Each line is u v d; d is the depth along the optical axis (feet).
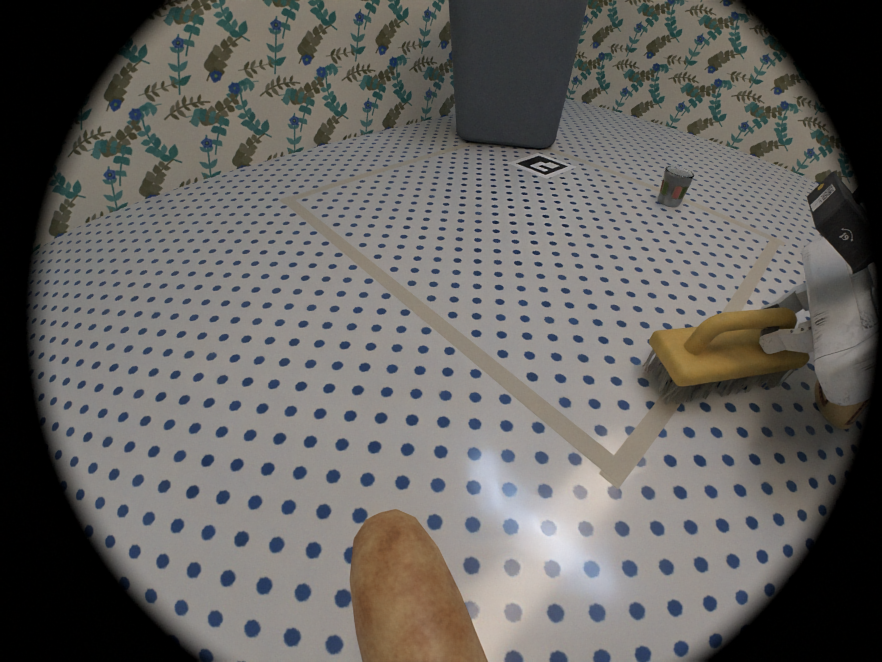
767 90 2.498
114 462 0.853
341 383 1.073
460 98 2.438
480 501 0.835
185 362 1.114
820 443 0.914
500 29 2.059
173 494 0.811
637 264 1.547
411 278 1.449
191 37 1.724
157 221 1.799
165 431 0.934
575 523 0.798
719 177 2.366
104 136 1.681
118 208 1.924
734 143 2.898
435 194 2.005
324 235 1.675
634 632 0.633
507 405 1.027
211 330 1.221
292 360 1.133
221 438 0.930
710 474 0.872
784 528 0.753
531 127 2.438
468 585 0.707
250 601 0.663
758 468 0.876
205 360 1.123
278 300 1.340
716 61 2.689
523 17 1.983
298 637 0.623
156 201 1.979
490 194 2.016
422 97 2.938
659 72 3.084
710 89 2.838
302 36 2.117
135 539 0.720
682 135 3.077
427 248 1.609
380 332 1.228
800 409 1.005
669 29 2.832
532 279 1.456
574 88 3.778
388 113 2.818
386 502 0.830
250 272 1.466
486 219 1.807
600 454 0.920
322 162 2.350
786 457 0.893
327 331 1.228
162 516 0.769
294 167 2.292
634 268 1.525
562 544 0.765
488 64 2.220
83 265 1.514
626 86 3.370
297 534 0.769
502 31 2.064
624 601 0.677
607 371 1.121
